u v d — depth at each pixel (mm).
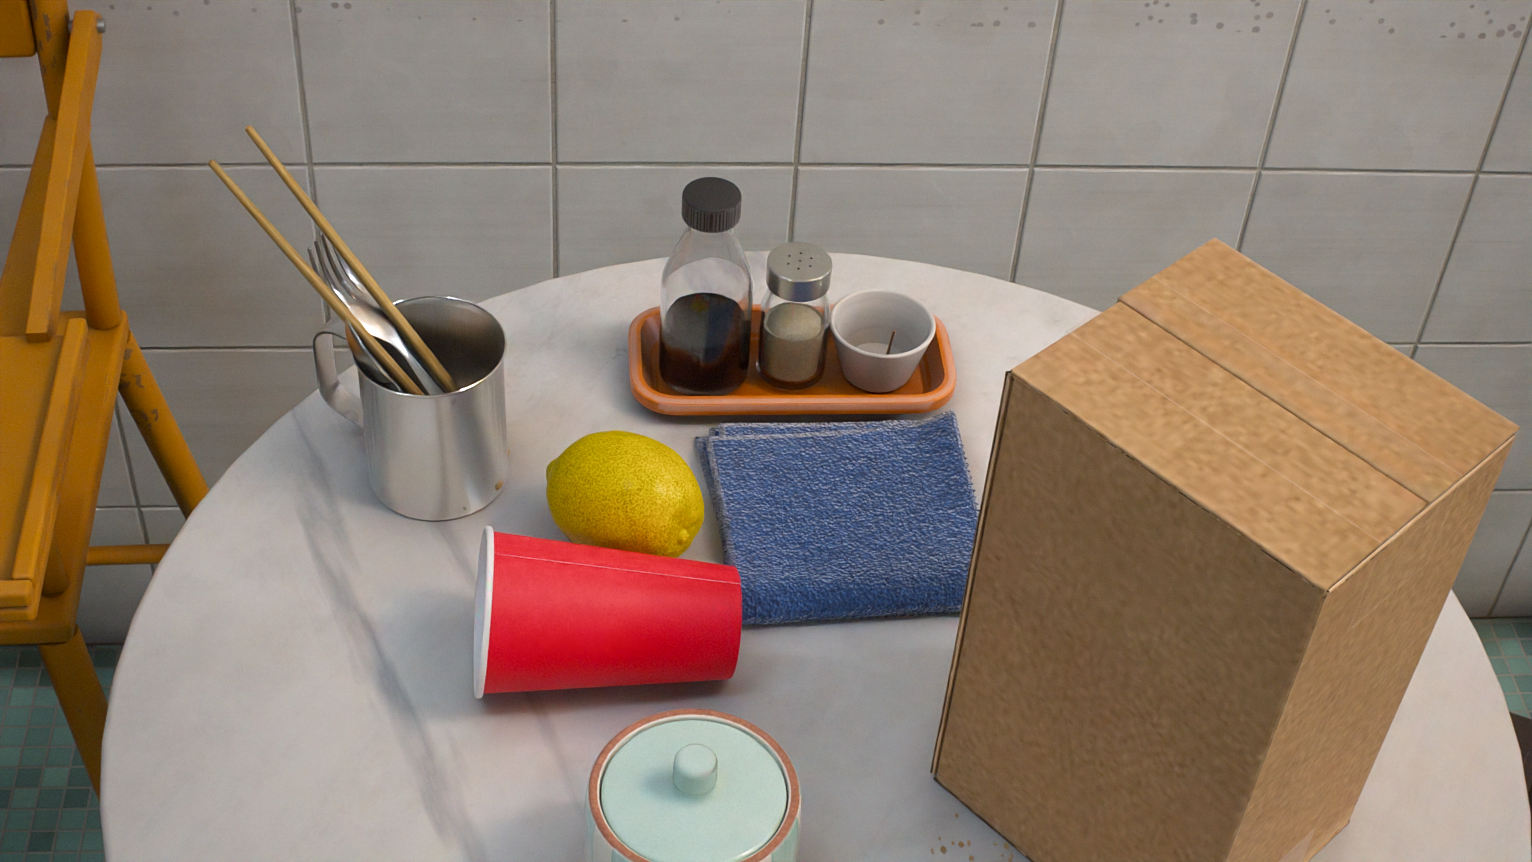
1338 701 870
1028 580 899
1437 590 888
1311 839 988
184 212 1659
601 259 1730
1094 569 860
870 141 1666
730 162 1671
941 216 1727
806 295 1191
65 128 1302
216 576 1108
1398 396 846
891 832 1012
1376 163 1722
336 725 1038
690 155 1662
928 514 1160
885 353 1266
